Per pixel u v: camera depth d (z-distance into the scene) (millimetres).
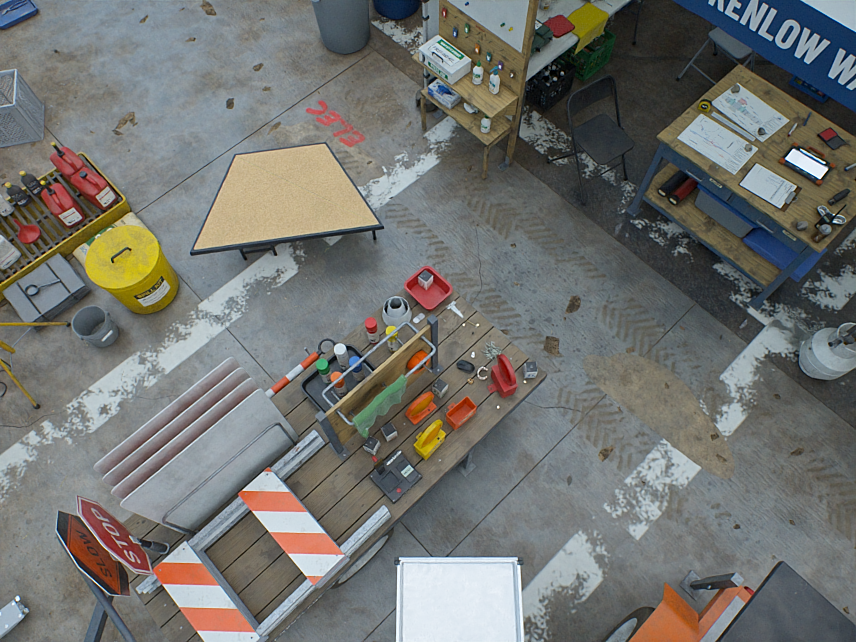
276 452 3500
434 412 3643
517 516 4036
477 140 5279
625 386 4377
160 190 5126
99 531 2711
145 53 5755
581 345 4509
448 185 5097
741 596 3423
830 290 4652
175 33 5853
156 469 2881
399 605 3113
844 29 2556
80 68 5694
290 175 4712
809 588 2295
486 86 4518
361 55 5697
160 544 3278
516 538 3981
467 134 5307
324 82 5572
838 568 3876
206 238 4498
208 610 3071
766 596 2287
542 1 4785
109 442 4279
